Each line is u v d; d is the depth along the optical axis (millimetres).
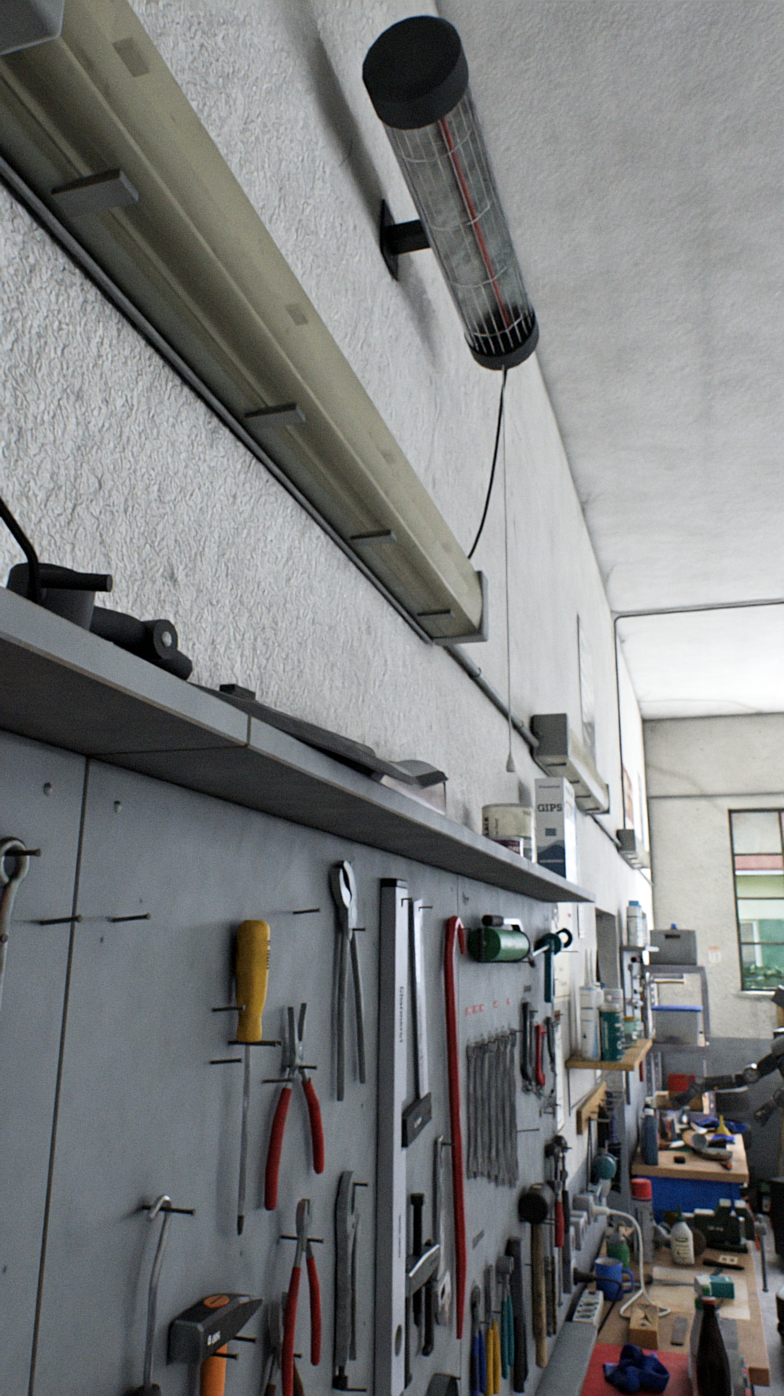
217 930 831
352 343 1393
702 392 3561
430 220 1520
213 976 819
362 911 1185
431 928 1477
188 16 963
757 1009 7770
